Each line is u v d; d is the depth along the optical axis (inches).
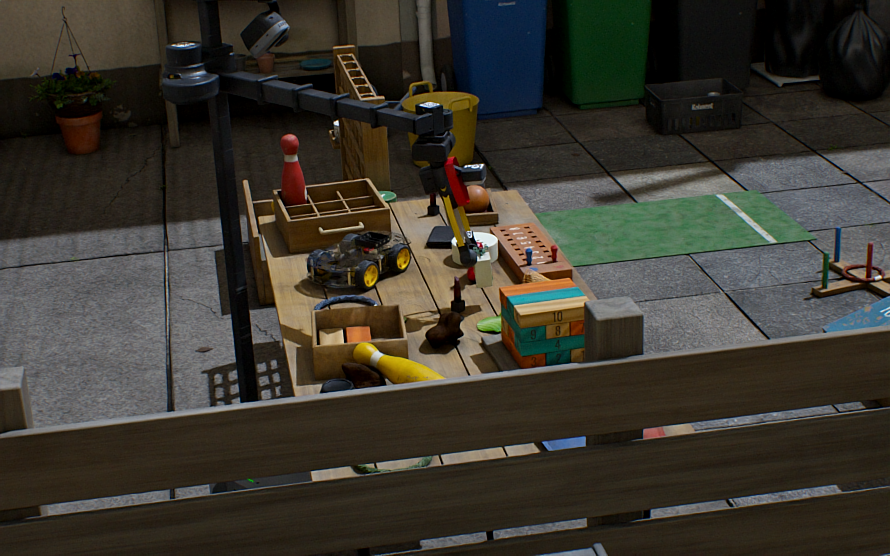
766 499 151.71
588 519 89.14
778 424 85.68
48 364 192.84
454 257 138.35
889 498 88.40
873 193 236.05
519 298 116.23
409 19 299.65
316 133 285.90
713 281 206.59
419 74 304.27
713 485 86.13
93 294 214.80
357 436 81.39
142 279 219.33
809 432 85.88
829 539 88.77
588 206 238.00
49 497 79.78
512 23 280.72
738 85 293.36
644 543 86.80
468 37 280.53
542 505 84.80
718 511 87.27
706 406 84.18
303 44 298.33
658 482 85.47
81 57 292.34
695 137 269.44
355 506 82.91
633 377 82.78
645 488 85.48
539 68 285.44
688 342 187.99
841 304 196.31
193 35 294.25
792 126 272.35
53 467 79.19
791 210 230.90
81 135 279.80
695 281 206.50
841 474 87.26
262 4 294.22
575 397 82.66
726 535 87.51
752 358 83.55
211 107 141.89
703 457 85.35
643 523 86.51
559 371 81.93
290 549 83.23
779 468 86.43
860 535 89.02
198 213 245.61
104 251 231.21
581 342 115.19
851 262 209.71
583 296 115.87
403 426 81.61
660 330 191.86
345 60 182.96
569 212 235.25
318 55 295.08
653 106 274.86
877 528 89.04
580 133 275.91
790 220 226.24
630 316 82.32
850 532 88.83
